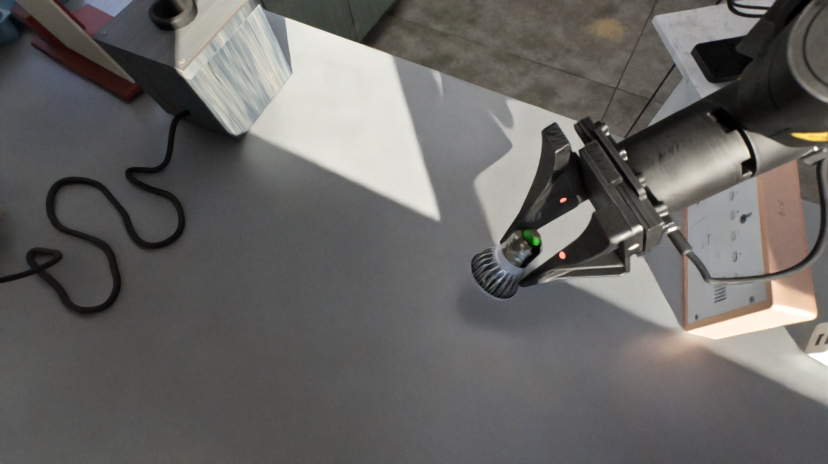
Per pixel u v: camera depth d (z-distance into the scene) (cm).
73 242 46.0
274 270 42.8
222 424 36.6
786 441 33.2
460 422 35.3
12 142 53.2
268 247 44.0
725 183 22.6
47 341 41.2
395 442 35.0
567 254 26.1
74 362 40.1
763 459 32.8
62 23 48.4
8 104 56.3
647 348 36.9
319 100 52.8
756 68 18.3
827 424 33.6
